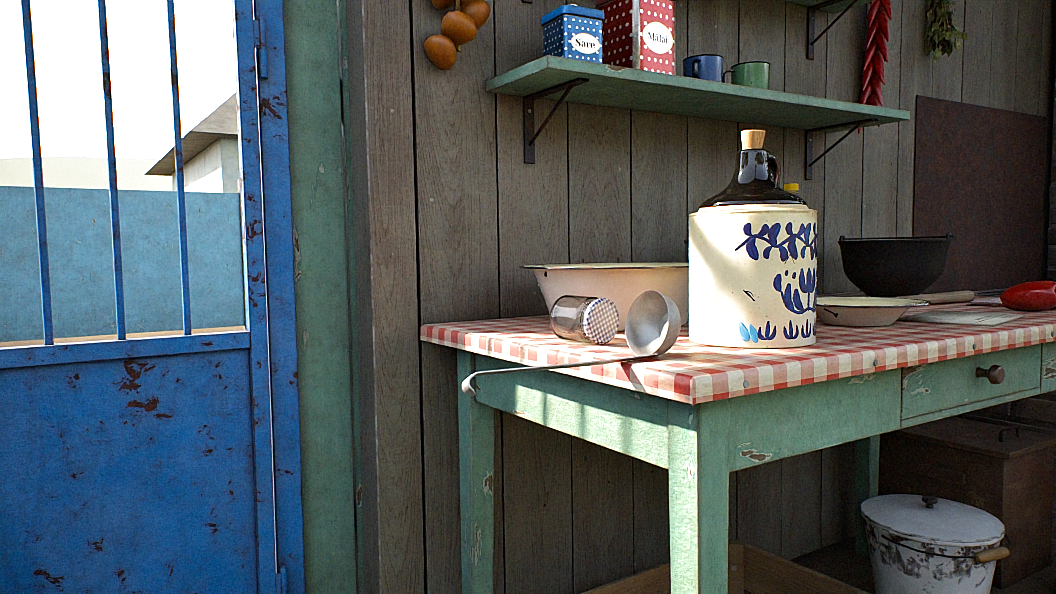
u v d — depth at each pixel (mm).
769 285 964
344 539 1453
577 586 1603
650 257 1673
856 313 1196
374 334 1314
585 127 1555
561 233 1533
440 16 1359
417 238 1363
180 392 1247
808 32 1932
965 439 1964
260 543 1319
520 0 1451
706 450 846
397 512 1355
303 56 1364
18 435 1128
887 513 1677
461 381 1344
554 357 988
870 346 979
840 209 2055
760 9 1832
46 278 1136
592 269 1135
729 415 865
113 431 1196
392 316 1331
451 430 1413
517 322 1368
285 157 1326
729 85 1474
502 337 1138
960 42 2208
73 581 1178
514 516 1502
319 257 1398
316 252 1394
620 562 1668
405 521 1365
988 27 2433
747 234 965
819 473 2060
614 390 980
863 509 1723
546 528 1548
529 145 1471
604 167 1588
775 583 1513
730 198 994
